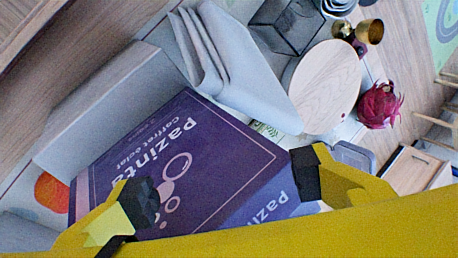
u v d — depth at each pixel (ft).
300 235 0.200
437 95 8.157
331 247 0.185
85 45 1.151
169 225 0.459
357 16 1.856
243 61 0.950
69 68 1.151
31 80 1.091
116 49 1.219
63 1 0.836
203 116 0.679
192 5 1.310
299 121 0.931
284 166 0.431
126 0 1.166
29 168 1.200
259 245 0.200
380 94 1.974
